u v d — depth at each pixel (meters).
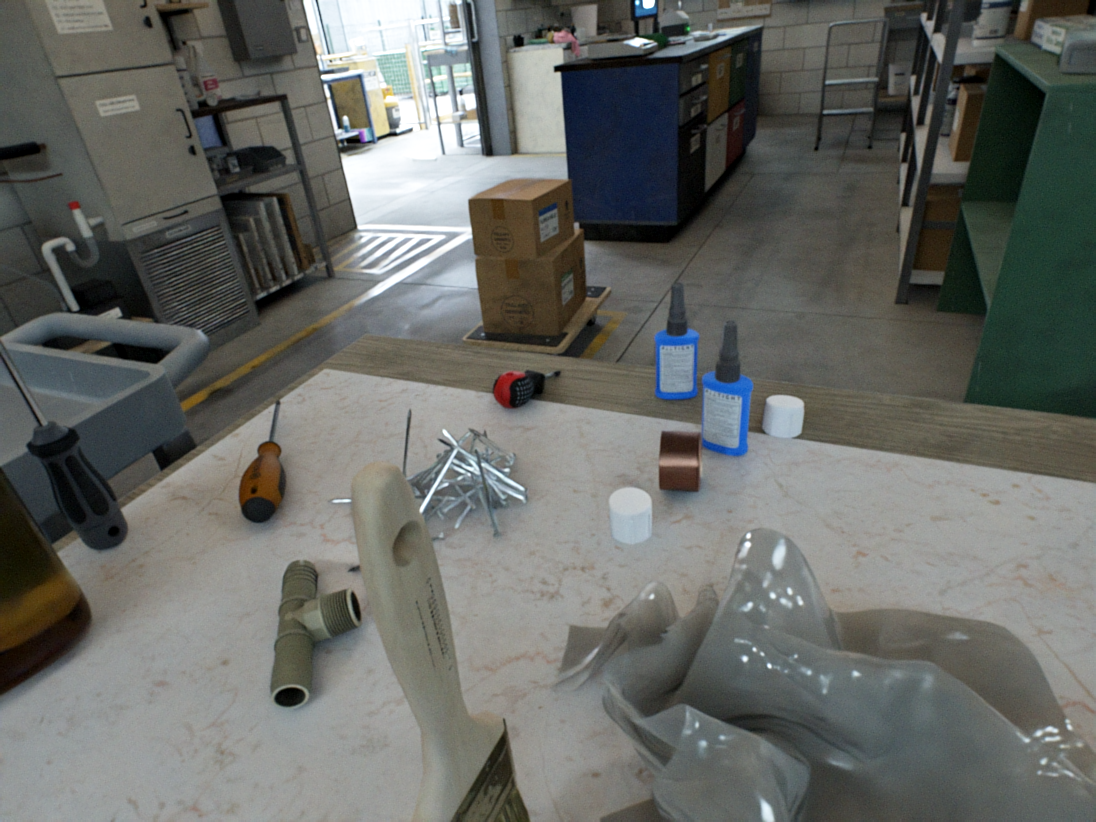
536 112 6.136
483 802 0.230
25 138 2.430
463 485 0.499
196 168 2.696
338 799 0.319
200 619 0.431
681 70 3.116
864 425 0.549
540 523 0.478
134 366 0.712
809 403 0.587
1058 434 0.512
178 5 2.984
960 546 0.418
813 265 3.057
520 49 5.907
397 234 4.275
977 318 2.431
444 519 0.489
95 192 2.415
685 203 3.514
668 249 3.465
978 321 2.409
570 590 0.420
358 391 0.686
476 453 0.491
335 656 0.394
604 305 2.899
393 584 0.163
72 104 2.249
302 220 4.087
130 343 0.838
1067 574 0.391
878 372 2.171
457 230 4.210
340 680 0.379
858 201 3.863
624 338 2.590
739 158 5.130
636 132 3.327
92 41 2.277
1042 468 0.480
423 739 0.202
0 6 2.142
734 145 4.518
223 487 0.560
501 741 0.235
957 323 2.413
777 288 2.866
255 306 3.193
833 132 5.711
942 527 0.434
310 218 4.146
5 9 2.139
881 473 0.488
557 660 0.375
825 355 2.307
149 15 2.438
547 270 2.219
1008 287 1.527
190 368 0.759
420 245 4.003
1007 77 2.080
